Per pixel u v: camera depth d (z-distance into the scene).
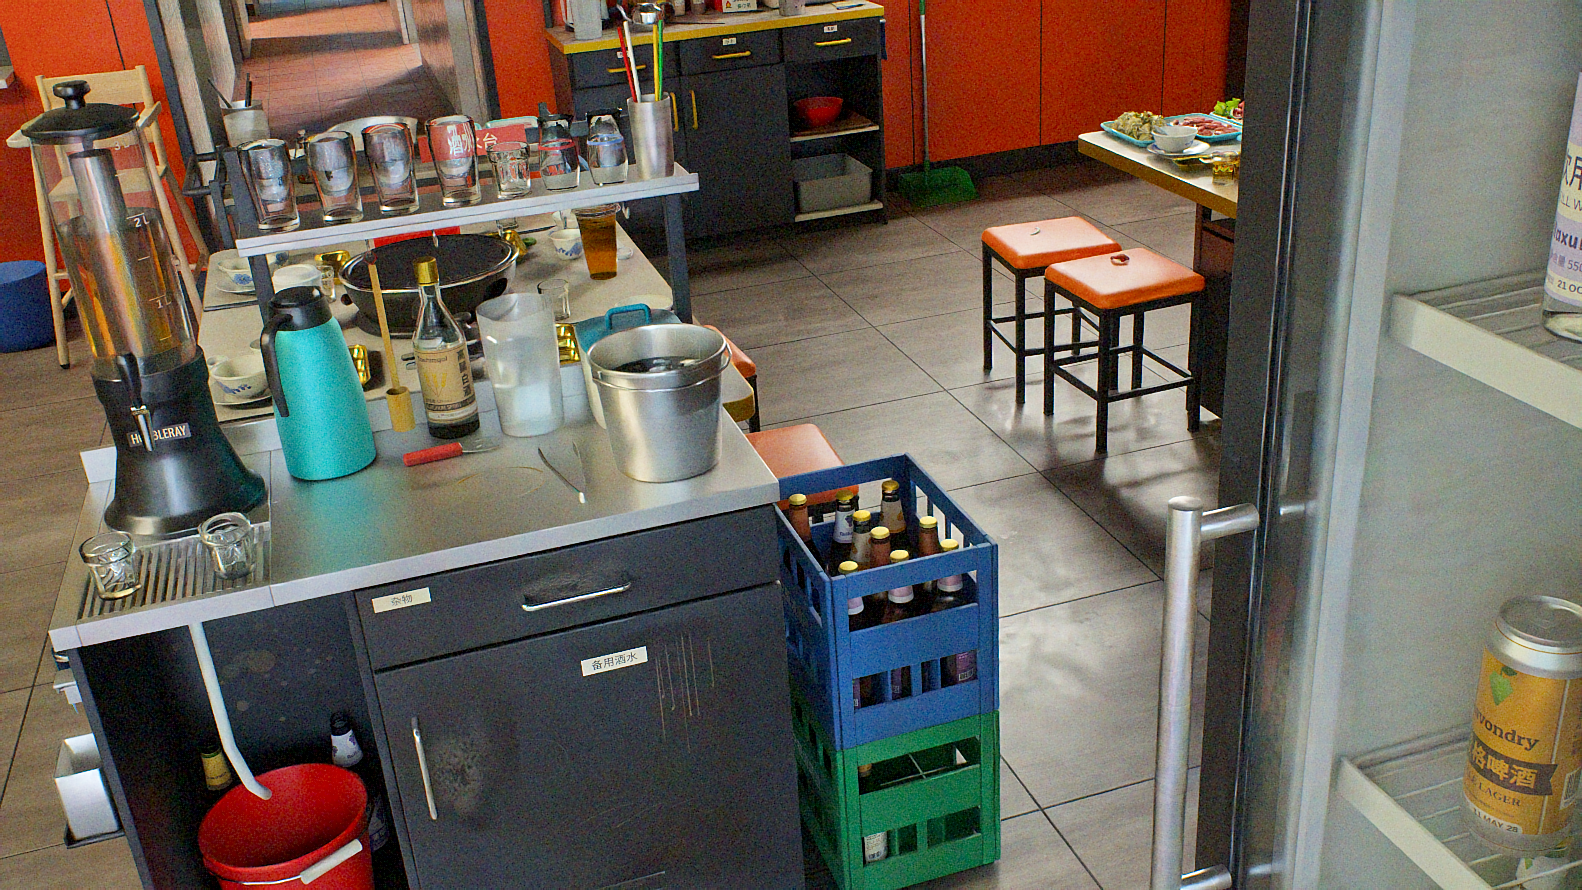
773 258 5.544
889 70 6.065
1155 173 3.527
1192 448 3.821
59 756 1.877
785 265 5.456
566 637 1.952
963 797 2.356
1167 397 4.127
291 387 2.005
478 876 2.058
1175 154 3.553
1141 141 3.695
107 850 2.636
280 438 2.066
